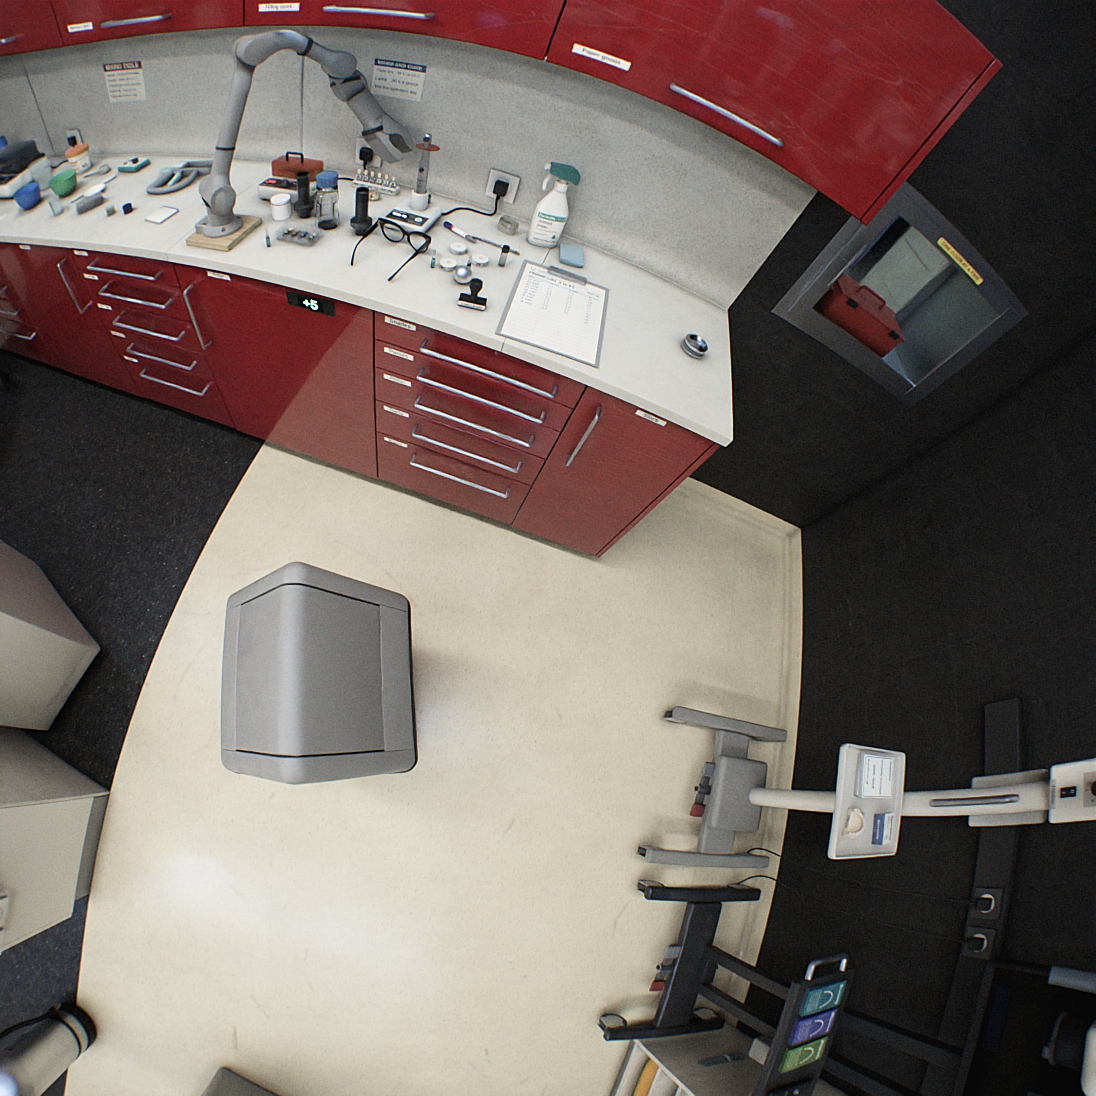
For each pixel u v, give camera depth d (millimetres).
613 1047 1050
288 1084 712
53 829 669
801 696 1702
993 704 857
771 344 1278
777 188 849
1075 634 684
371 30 638
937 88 334
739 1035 1007
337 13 433
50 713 918
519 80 756
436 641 1509
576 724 1529
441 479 1462
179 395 1333
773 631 1920
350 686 693
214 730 1181
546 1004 1093
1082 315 668
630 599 1776
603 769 1490
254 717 619
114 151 852
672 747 1587
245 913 977
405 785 1300
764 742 1696
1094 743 532
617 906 1301
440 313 882
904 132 433
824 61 389
